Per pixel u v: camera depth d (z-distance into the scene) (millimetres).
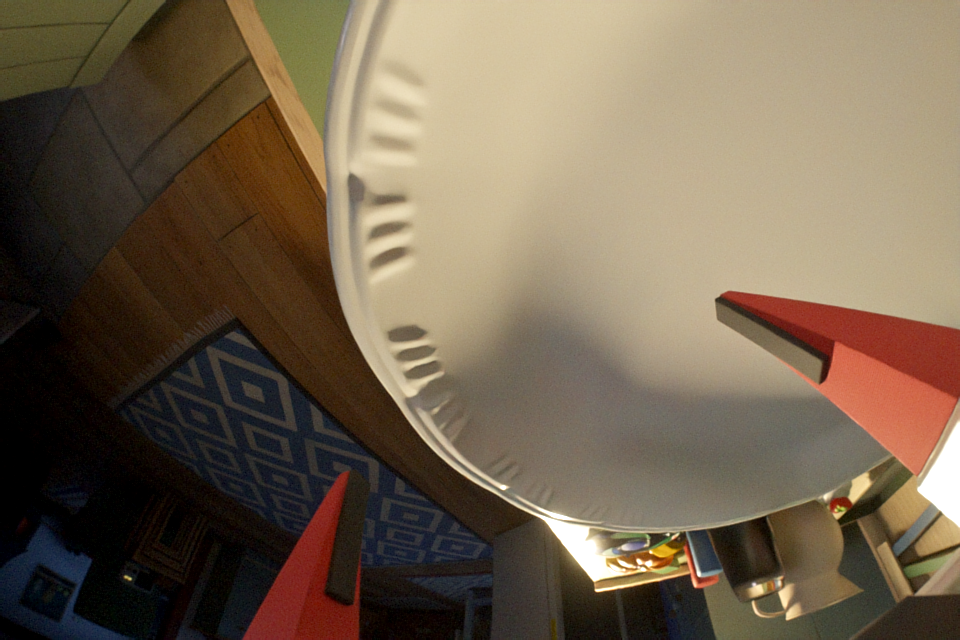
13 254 545
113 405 1083
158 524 1521
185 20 359
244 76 465
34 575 2037
